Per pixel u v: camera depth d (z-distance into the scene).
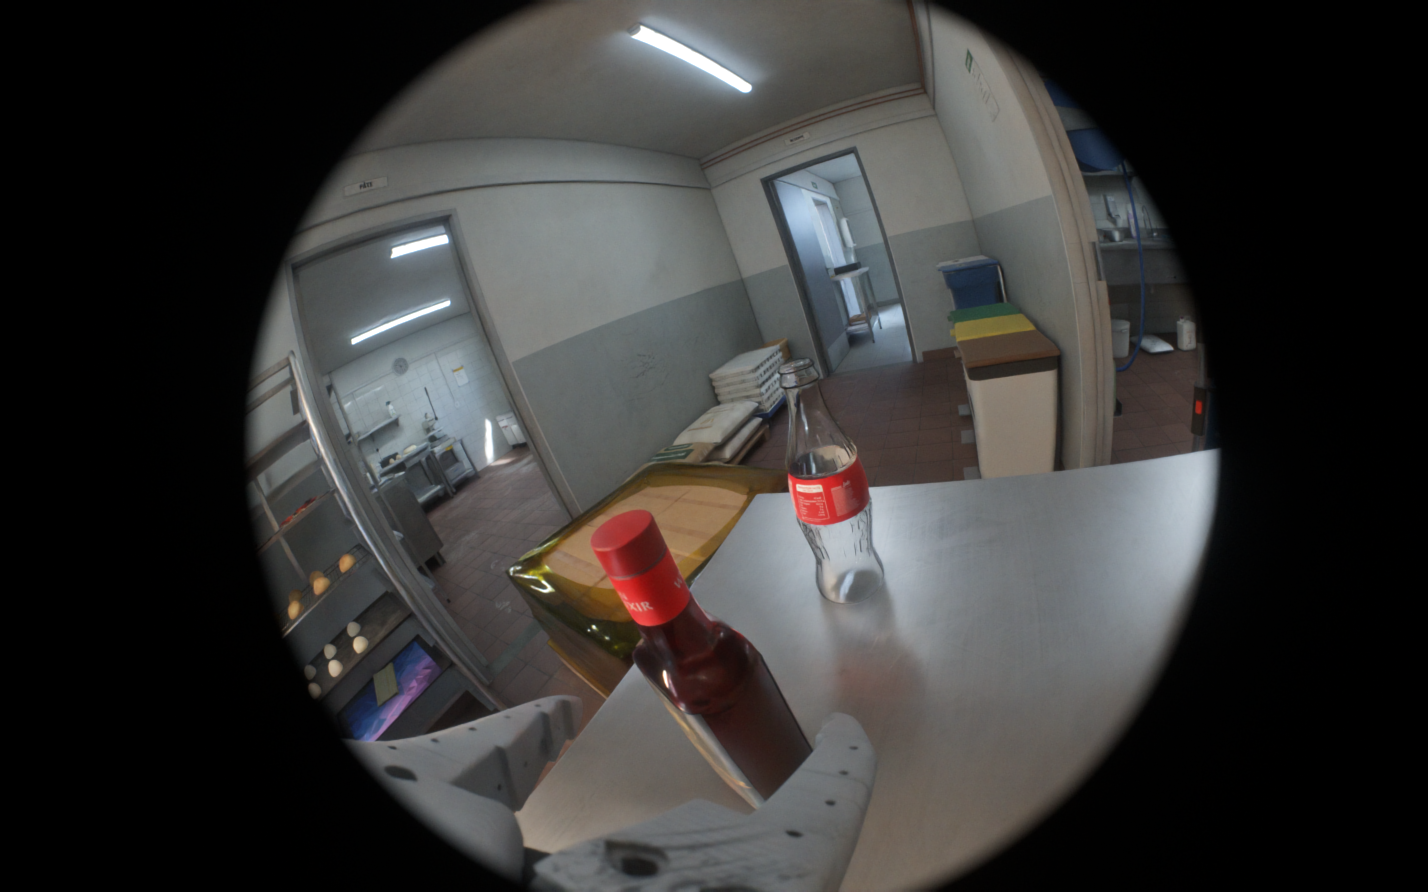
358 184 1.026
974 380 1.384
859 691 0.213
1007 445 1.436
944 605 0.246
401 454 4.910
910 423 2.553
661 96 1.998
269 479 0.797
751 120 2.844
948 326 3.334
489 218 1.707
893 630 0.246
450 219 1.536
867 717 0.195
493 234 1.737
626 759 0.210
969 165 2.046
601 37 1.157
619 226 2.554
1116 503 0.240
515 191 1.832
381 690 0.911
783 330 4.075
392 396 4.837
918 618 0.246
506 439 6.603
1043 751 0.125
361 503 1.164
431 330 5.421
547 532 2.893
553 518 3.106
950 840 0.107
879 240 6.819
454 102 1.122
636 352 2.630
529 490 4.043
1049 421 1.311
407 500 2.743
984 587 0.244
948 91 1.580
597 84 1.591
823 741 0.066
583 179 2.233
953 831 0.111
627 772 0.200
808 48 1.710
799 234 3.857
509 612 2.028
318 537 0.972
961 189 2.699
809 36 1.553
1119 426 1.578
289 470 0.887
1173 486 0.211
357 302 2.654
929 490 0.371
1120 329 2.085
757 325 4.171
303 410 0.917
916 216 3.000
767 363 3.266
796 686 0.233
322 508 1.007
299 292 0.947
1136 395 1.721
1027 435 1.379
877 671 0.222
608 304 2.441
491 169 1.679
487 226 1.702
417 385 5.216
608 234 2.463
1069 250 0.868
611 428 2.393
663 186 3.008
